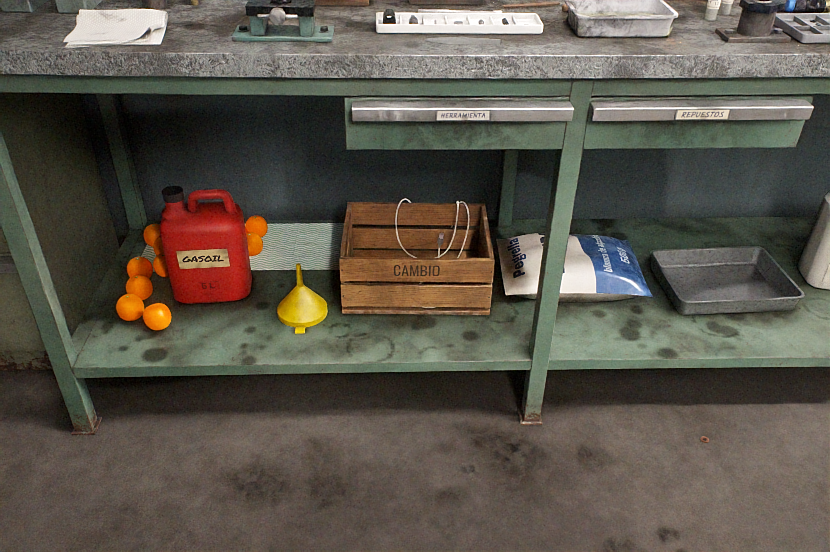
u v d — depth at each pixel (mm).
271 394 1837
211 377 1883
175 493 1588
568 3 1348
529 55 1233
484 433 1744
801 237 2114
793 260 2016
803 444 1740
